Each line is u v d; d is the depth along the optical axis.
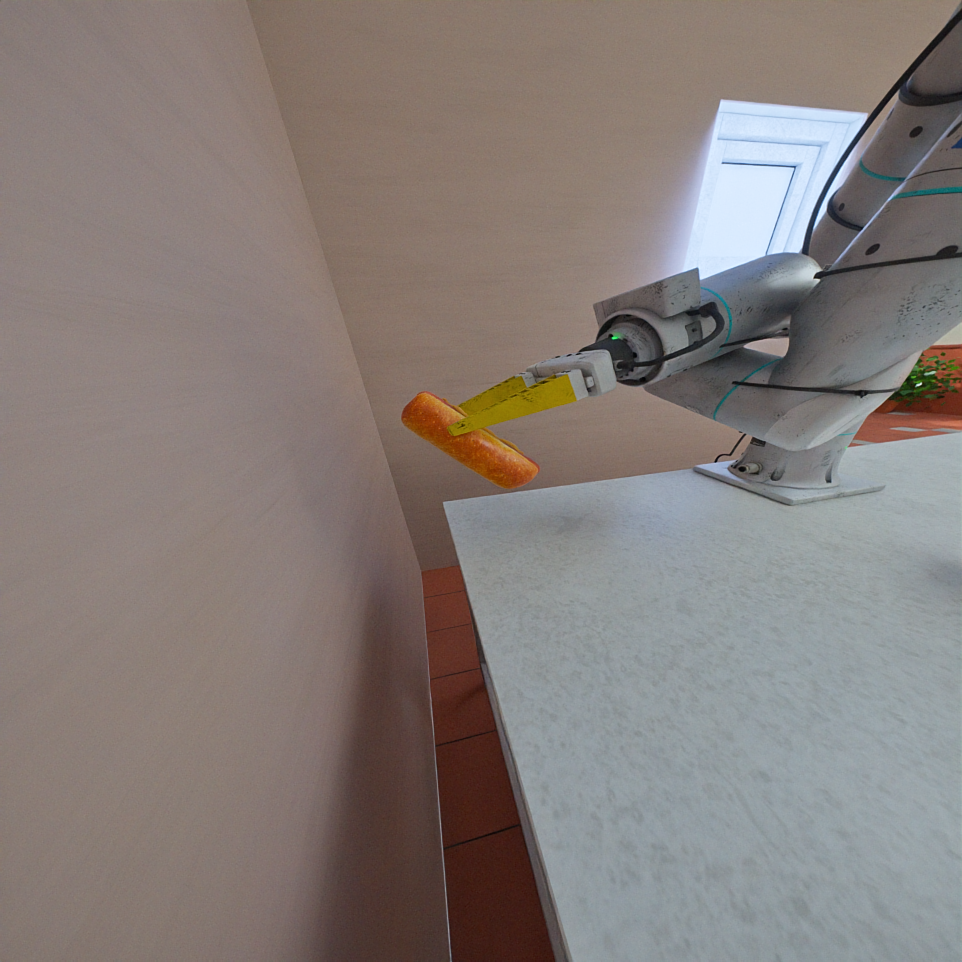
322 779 0.265
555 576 0.372
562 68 0.730
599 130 0.801
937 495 0.505
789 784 0.185
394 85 0.692
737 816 0.174
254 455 0.272
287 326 0.426
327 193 0.761
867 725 0.211
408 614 0.883
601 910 0.147
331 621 0.354
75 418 0.136
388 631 0.608
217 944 0.146
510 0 0.662
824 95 0.858
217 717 0.174
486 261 0.902
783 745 0.203
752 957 0.133
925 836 0.163
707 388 0.351
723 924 0.142
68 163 0.159
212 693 0.174
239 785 0.179
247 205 0.381
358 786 0.329
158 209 0.219
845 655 0.259
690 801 0.181
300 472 0.361
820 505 0.496
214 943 0.145
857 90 0.867
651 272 1.010
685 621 0.300
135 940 0.117
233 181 0.355
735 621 0.297
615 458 1.397
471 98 0.726
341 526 0.465
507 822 0.682
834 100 0.868
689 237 0.978
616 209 0.899
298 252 0.570
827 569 0.357
